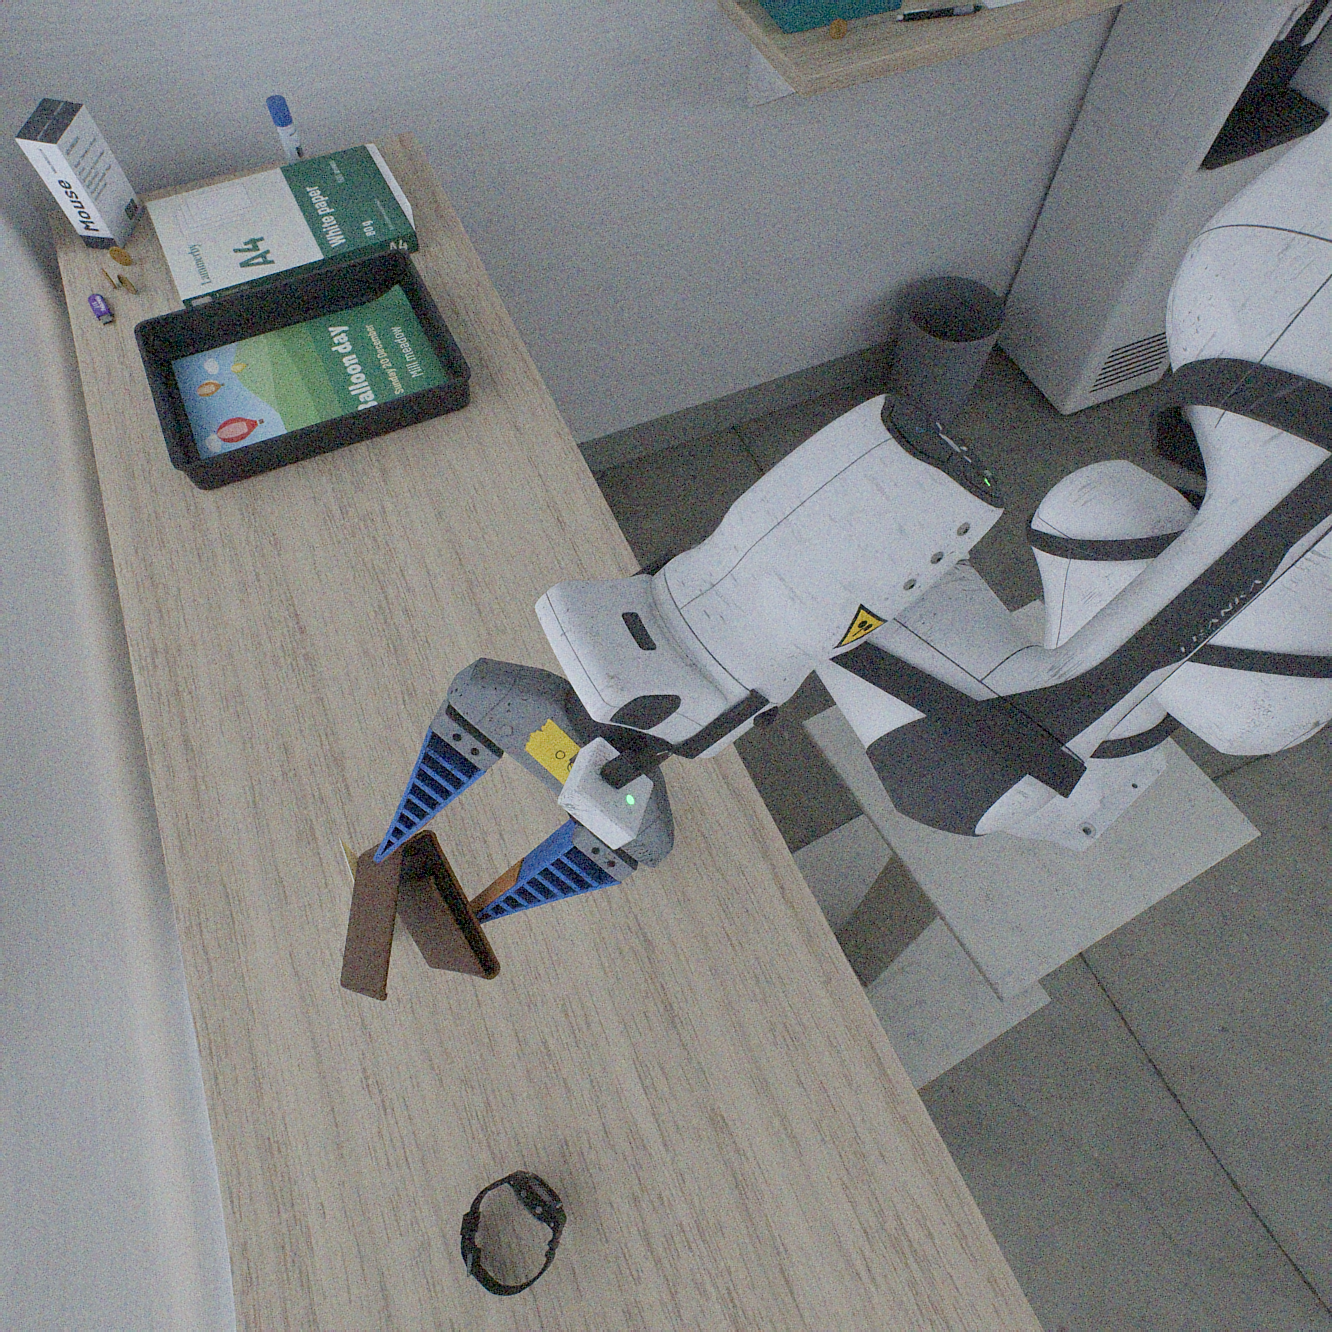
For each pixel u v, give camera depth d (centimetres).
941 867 93.8
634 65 154.4
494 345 115.2
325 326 116.3
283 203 125.0
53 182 117.0
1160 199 187.7
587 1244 67.1
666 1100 71.8
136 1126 68.2
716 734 41.3
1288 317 37.9
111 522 101.2
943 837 95.3
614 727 43.3
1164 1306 143.9
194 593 96.4
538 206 167.6
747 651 39.5
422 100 145.3
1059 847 94.8
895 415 37.4
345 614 95.0
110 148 134.2
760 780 187.4
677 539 219.3
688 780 85.3
